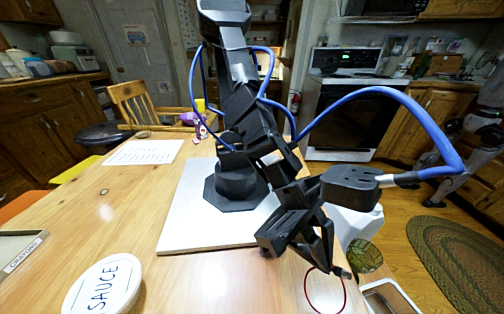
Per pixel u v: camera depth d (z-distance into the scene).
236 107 0.252
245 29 0.320
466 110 1.359
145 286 0.316
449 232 1.217
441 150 0.117
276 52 2.892
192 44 2.223
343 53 1.796
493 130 1.061
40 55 1.906
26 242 0.385
